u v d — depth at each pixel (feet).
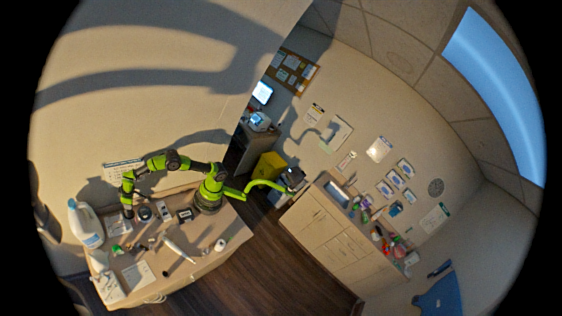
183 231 2.097
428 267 3.370
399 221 5.462
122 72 0.760
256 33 1.565
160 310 1.857
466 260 1.878
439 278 2.459
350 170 6.473
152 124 1.419
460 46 1.035
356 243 4.928
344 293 5.276
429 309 1.614
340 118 6.266
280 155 8.294
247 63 1.857
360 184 6.305
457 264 2.151
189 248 1.950
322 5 3.316
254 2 1.184
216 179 2.298
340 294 5.166
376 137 5.697
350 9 2.735
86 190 0.856
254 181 2.676
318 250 5.813
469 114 2.196
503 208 1.276
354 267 5.021
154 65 1.005
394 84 4.915
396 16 1.841
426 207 4.748
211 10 0.988
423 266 3.661
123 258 1.079
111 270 0.789
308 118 7.156
